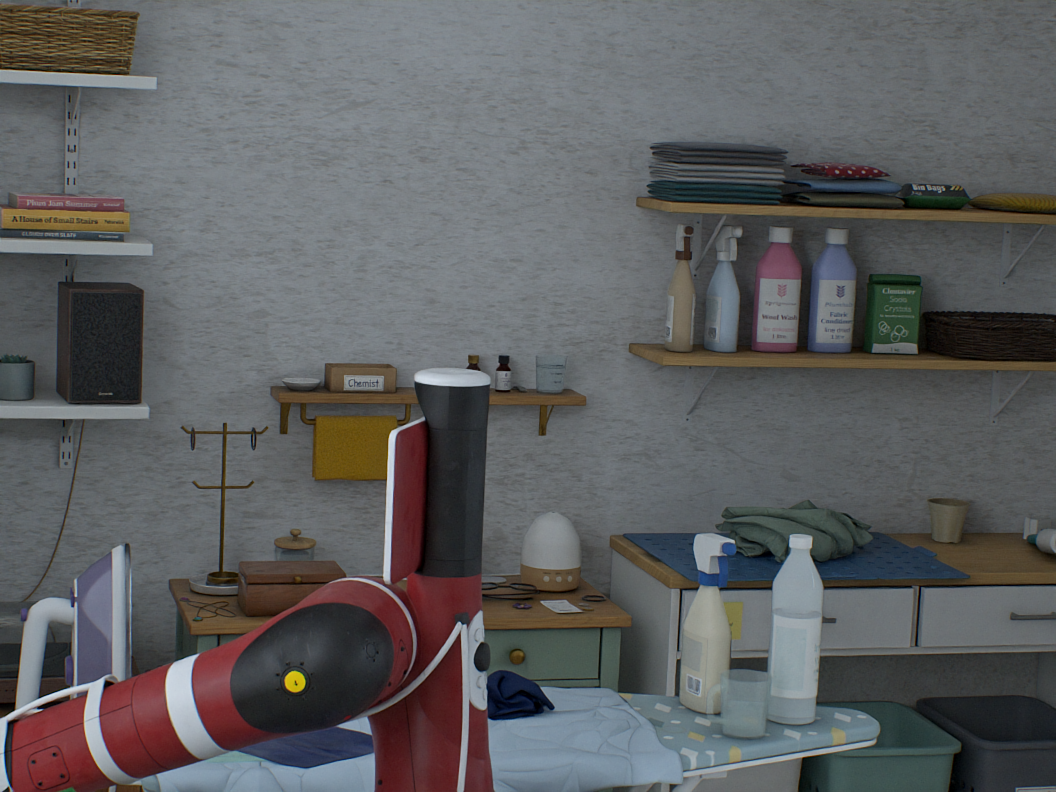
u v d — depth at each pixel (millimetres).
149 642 4565
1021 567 4619
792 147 4774
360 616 2285
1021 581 4571
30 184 4379
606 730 3199
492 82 4587
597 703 3346
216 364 4521
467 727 2390
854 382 4887
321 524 4623
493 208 4624
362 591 2358
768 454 4858
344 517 4634
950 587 4529
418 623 2409
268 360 4547
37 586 4482
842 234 4693
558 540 4528
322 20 4480
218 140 4460
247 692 2243
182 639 4491
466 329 4645
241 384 4540
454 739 2417
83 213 4200
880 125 4819
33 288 4408
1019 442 5010
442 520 2388
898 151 4838
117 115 4403
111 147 4409
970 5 4834
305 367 4569
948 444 4965
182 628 4488
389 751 2432
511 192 4629
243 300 4517
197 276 4487
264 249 4514
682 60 4685
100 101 4391
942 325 4745
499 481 4709
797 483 4885
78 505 4489
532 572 4541
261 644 2257
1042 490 5041
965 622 4542
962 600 4534
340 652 2238
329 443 4499
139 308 4236
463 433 2379
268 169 4494
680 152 4487
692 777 3218
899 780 4600
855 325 4869
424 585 2402
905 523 4965
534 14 4590
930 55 4826
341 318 4574
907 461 4946
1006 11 4857
